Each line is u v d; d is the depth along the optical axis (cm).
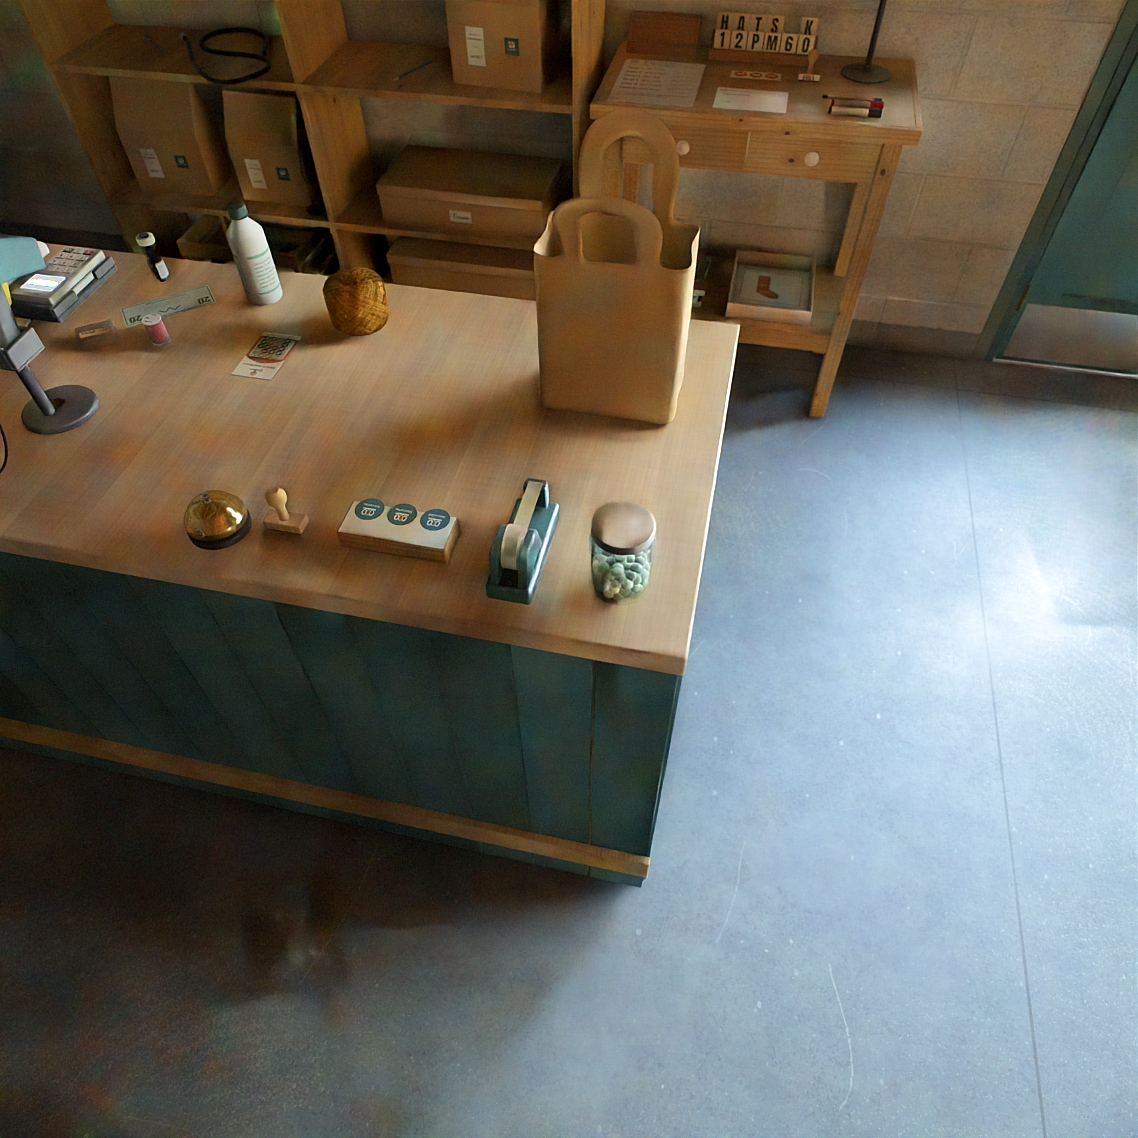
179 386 131.6
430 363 134.8
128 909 169.2
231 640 124.6
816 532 233.4
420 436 123.4
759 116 199.0
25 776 188.2
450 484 116.8
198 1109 147.0
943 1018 155.0
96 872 174.1
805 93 207.4
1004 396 270.7
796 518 236.9
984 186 240.9
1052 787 184.0
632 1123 145.0
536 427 124.4
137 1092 148.7
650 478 117.2
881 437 258.6
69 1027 155.5
